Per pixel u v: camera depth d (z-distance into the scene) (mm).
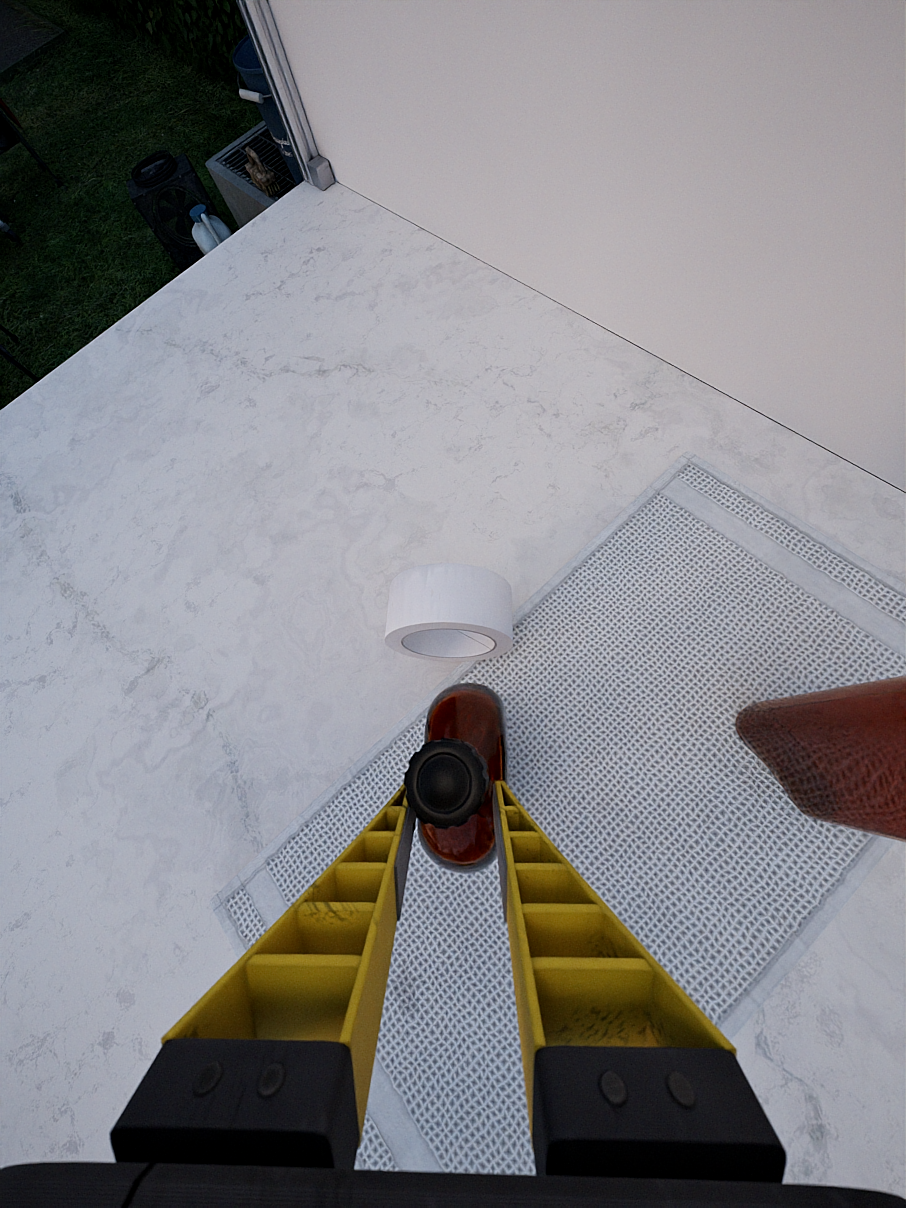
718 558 365
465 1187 54
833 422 363
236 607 437
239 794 375
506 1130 272
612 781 325
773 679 328
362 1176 56
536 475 426
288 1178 56
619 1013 91
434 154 480
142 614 455
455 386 481
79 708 431
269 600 433
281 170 1392
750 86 265
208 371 563
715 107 283
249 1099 68
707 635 347
